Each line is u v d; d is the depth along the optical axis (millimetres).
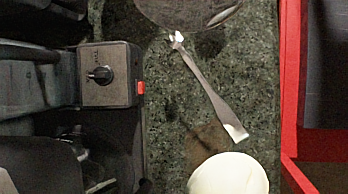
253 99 426
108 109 383
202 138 438
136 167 417
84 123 424
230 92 430
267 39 419
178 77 439
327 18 954
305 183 757
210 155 437
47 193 185
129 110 414
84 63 383
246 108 428
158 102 445
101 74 357
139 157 415
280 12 1091
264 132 426
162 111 444
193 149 441
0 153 179
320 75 967
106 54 379
